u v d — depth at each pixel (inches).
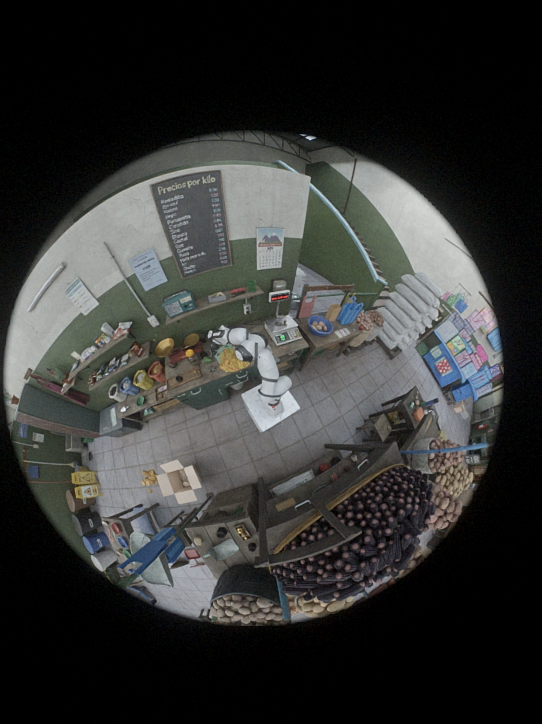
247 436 70.72
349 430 68.53
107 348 29.37
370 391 78.76
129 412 52.49
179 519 46.72
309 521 17.19
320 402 77.63
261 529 17.94
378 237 89.20
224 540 22.41
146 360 53.73
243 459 65.14
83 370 34.70
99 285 18.69
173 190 9.21
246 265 36.63
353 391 79.59
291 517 19.78
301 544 12.74
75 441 48.34
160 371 52.79
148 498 50.62
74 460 44.58
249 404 46.39
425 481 9.87
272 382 30.54
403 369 85.91
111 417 56.85
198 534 22.88
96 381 37.50
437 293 29.06
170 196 10.31
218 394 64.72
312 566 7.48
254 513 35.54
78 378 35.12
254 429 72.35
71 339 22.34
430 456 21.04
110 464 56.98
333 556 8.26
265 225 25.16
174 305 34.22
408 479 12.39
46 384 20.89
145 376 52.60
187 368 51.65
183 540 28.35
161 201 10.48
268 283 46.08
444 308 55.94
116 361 40.95
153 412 70.07
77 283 12.96
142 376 53.02
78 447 49.12
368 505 13.22
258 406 45.99
